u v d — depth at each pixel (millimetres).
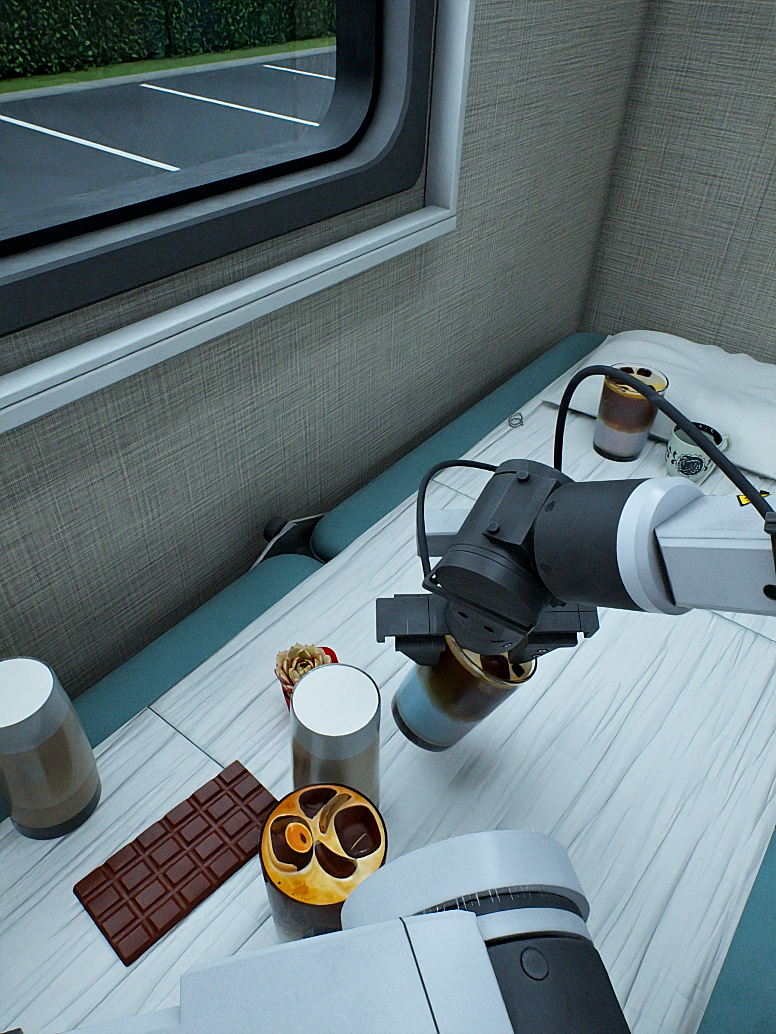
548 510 339
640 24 1202
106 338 619
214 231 678
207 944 537
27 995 508
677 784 648
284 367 849
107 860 572
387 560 855
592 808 628
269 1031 139
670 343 1144
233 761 650
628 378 300
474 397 1286
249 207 699
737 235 1285
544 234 1240
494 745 672
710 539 275
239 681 717
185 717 683
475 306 1152
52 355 610
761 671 749
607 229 1419
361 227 855
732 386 1071
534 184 1141
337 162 812
